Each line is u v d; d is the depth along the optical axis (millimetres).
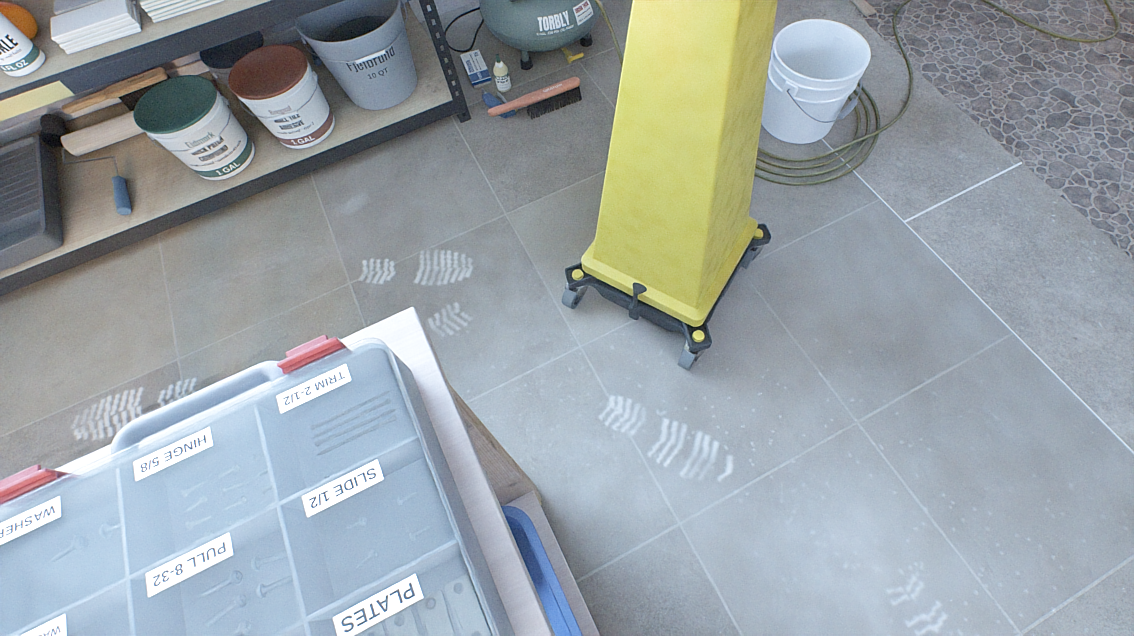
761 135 1576
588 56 1772
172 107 1361
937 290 1320
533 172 1562
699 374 1259
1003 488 1109
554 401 1250
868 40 1731
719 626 1029
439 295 1395
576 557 1099
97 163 1560
